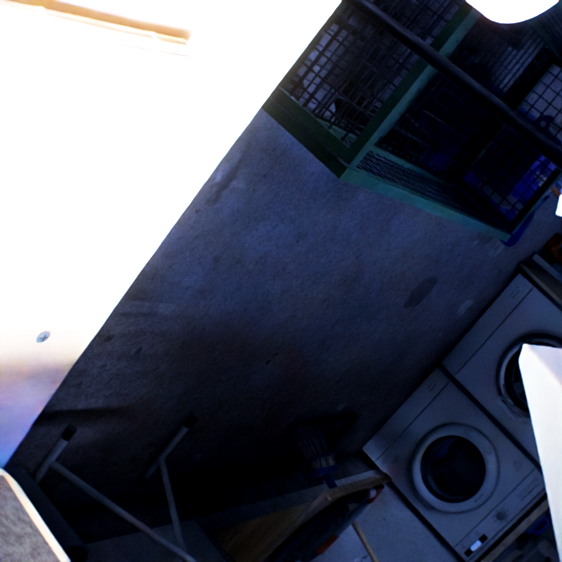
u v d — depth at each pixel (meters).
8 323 0.371
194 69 0.337
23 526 0.379
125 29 0.290
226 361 2.653
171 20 0.309
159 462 2.784
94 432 2.414
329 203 2.374
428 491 4.161
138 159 0.353
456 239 3.218
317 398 3.447
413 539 4.043
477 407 4.111
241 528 2.994
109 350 2.159
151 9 0.299
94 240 0.372
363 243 2.701
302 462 3.415
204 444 3.014
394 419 4.332
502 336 4.070
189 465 3.064
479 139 1.979
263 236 2.266
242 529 2.991
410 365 3.978
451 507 4.084
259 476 3.660
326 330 3.003
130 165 0.353
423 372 4.213
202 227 2.048
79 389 2.195
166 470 2.754
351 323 3.112
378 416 4.240
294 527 2.859
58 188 0.317
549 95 2.854
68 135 0.303
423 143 1.799
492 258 3.673
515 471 3.982
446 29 1.165
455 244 3.249
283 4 0.343
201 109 0.357
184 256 2.085
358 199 2.470
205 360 2.554
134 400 2.437
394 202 2.640
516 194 2.118
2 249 0.320
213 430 2.977
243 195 2.067
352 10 1.323
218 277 2.263
